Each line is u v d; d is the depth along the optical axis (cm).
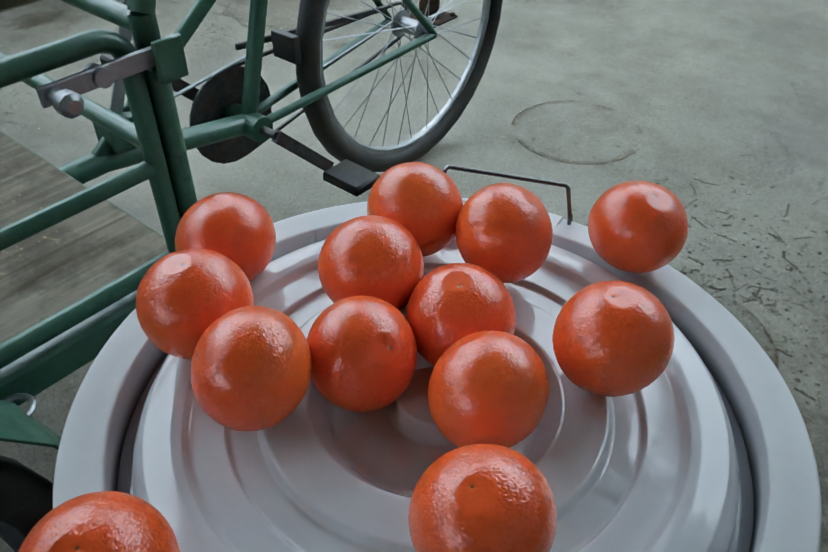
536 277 61.4
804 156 183.3
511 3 262.9
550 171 177.6
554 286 60.6
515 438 45.1
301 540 43.6
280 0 264.5
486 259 55.8
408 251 53.5
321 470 46.4
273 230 58.7
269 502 45.5
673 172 177.4
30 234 66.7
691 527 43.2
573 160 181.5
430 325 50.6
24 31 242.2
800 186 172.9
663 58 227.5
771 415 50.2
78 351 75.3
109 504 37.3
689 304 59.1
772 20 251.6
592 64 224.0
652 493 45.6
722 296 143.2
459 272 51.9
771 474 46.6
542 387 45.3
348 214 68.6
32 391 73.0
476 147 186.1
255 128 132.2
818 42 237.4
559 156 182.9
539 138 189.7
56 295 79.5
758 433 49.9
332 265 53.0
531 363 45.2
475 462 38.2
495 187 57.0
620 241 58.0
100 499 37.6
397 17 159.9
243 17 252.0
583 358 46.9
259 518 44.2
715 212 164.7
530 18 252.1
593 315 46.9
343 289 52.8
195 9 116.6
